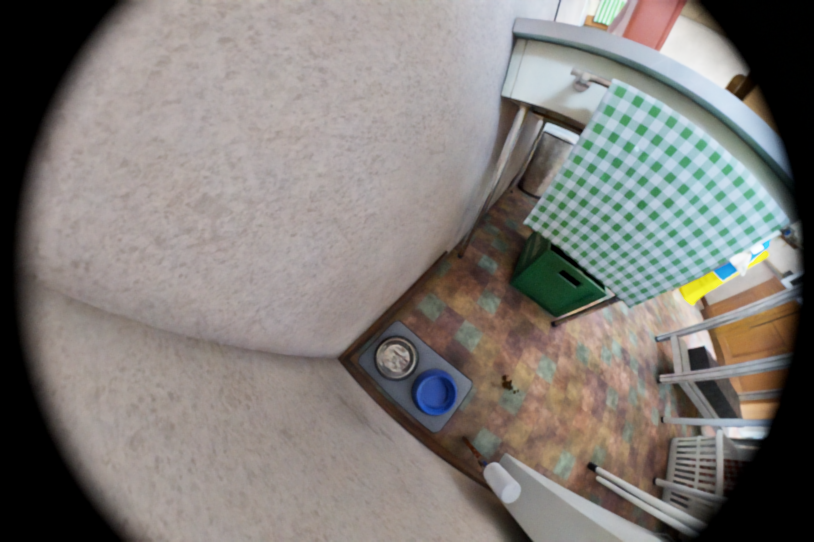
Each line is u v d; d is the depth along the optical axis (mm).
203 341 84
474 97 173
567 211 234
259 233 97
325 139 94
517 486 122
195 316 74
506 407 376
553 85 141
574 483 181
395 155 156
